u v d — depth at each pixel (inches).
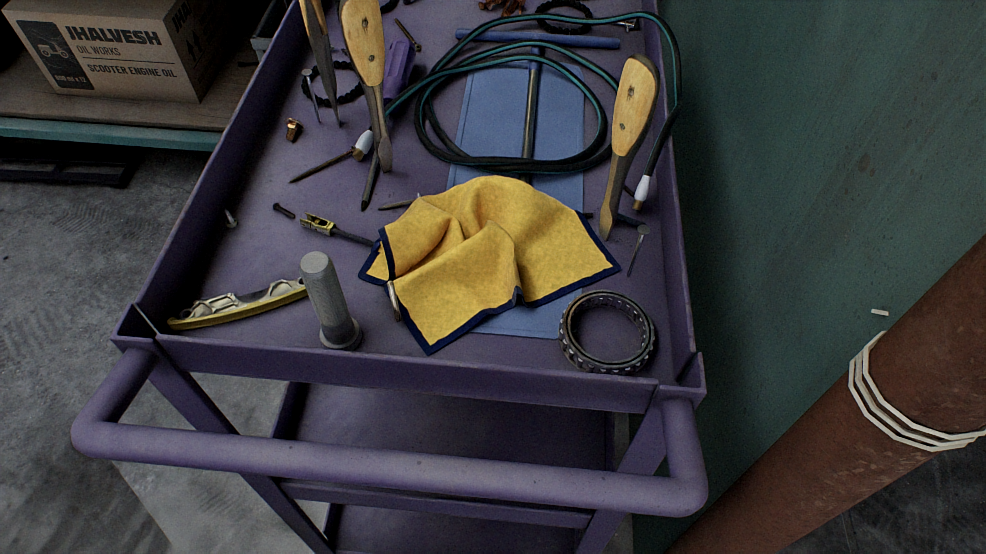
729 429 23.49
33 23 53.41
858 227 15.56
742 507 19.12
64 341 51.67
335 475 14.34
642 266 20.33
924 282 12.84
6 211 60.15
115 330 16.72
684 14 36.73
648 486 14.04
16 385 49.28
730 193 25.65
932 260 12.64
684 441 15.01
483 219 21.13
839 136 16.91
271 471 14.45
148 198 61.27
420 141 23.82
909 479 45.27
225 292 19.62
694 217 30.86
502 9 29.27
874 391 12.50
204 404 19.66
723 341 25.00
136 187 62.15
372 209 21.74
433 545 38.49
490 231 19.30
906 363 11.69
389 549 38.34
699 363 16.23
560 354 18.38
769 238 21.17
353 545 38.46
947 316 10.63
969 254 10.42
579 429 30.00
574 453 29.30
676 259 18.79
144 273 55.86
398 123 24.43
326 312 16.78
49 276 55.60
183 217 19.16
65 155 63.00
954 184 12.18
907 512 43.89
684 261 18.22
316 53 21.51
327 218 21.48
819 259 17.47
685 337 17.07
